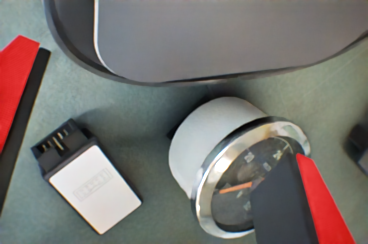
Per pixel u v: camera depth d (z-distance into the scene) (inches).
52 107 7.72
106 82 7.98
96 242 9.58
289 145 8.39
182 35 6.45
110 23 5.94
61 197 8.07
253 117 8.14
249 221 8.88
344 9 6.81
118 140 8.65
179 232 10.61
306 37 7.15
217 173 7.61
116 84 8.09
